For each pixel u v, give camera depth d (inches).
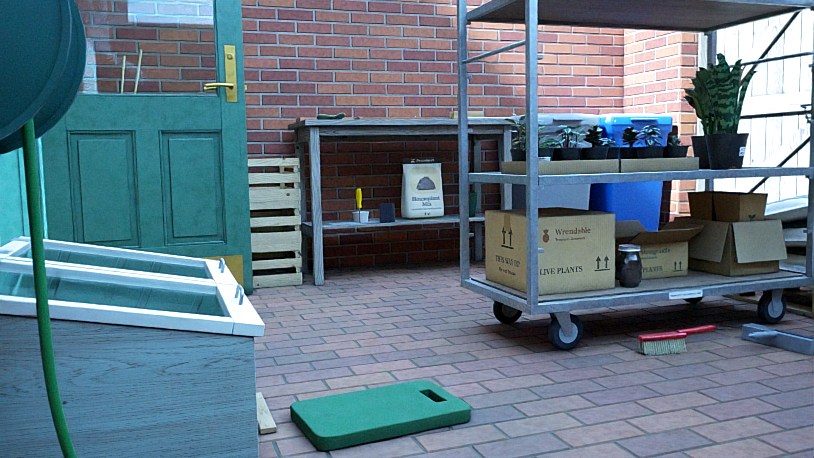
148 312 55.42
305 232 152.14
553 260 91.71
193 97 127.96
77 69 43.28
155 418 56.12
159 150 127.01
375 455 60.77
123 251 89.82
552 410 70.51
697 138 110.93
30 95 35.49
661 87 172.98
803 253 112.71
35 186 41.28
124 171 125.43
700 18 108.23
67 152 121.83
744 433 63.82
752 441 62.06
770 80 152.37
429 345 95.87
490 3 95.63
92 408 54.49
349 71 162.23
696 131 169.54
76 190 123.34
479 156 169.70
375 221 153.32
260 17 154.53
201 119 128.73
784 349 90.34
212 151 130.17
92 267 72.51
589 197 171.85
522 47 176.25
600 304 90.19
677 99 168.12
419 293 132.75
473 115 166.43
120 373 54.97
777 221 104.08
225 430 58.05
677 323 105.23
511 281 96.55
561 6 97.28
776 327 101.61
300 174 155.64
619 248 96.19
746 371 81.65
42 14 35.38
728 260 102.19
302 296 132.19
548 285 91.73
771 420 66.75
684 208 170.12
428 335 101.22
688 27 115.86
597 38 183.16
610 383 78.51
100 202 124.53
